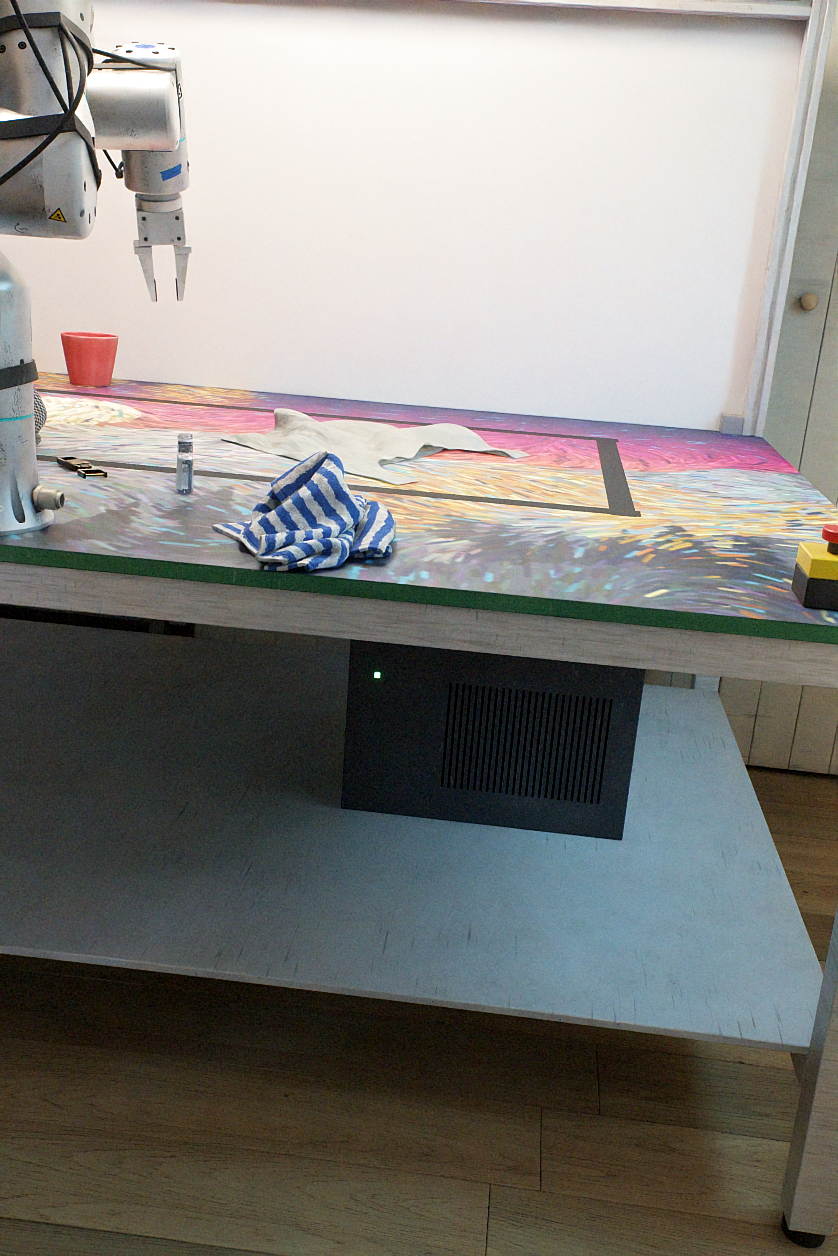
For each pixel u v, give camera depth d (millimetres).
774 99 2250
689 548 1482
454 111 2311
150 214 1869
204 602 1288
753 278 2347
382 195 2370
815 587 1261
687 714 2407
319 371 2487
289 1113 1603
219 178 2393
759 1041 1437
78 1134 1544
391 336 2450
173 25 2318
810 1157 1419
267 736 2160
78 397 2261
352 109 2329
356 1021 1794
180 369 2516
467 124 2316
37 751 2037
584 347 2418
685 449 2194
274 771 2027
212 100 2351
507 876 1752
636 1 2189
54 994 1807
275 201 2395
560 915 1663
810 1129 1408
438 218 2373
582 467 1952
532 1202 1489
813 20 2170
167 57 1745
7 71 1237
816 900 2227
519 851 1825
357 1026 1783
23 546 1280
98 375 2393
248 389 2514
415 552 1372
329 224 2397
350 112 2331
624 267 2364
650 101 2272
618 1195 1511
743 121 2266
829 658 1236
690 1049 1790
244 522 1430
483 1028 1801
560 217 2349
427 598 1250
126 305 2487
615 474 1912
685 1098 1688
